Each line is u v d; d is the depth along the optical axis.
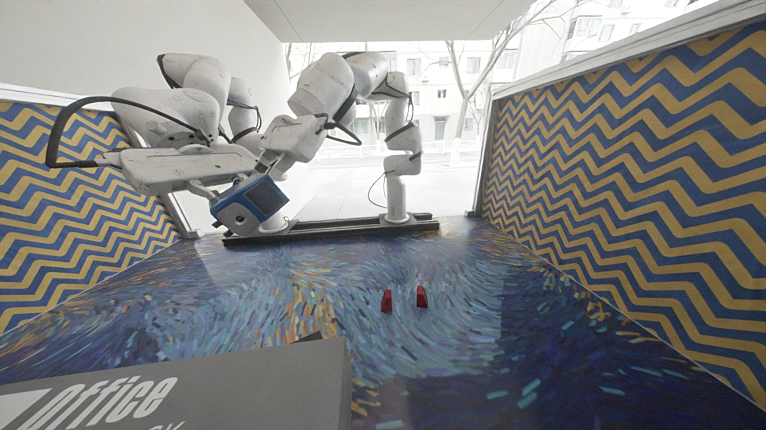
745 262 0.306
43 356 0.429
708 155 0.332
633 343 0.401
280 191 0.346
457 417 0.308
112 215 0.704
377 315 0.492
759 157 0.288
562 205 0.594
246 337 0.451
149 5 1.292
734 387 0.324
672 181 0.373
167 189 0.307
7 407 0.151
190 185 0.324
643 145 0.409
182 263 0.751
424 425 0.301
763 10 0.259
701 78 0.333
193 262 0.754
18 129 0.528
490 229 0.907
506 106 0.800
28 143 0.541
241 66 2.213
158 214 0.854
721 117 0.317
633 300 0.444
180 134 0.346
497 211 0.910
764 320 0.294
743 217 0.304
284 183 3.076
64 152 0.604
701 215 0.343
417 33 3.253
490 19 2.950
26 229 0.528
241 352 0.183
